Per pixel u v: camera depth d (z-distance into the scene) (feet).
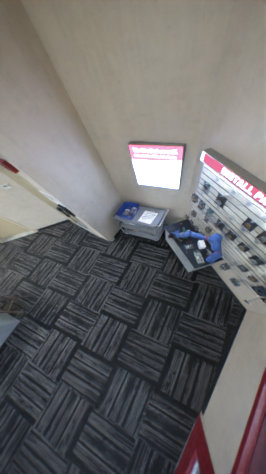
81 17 2.693
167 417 6.052
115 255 10.139
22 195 8.797
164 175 5.596
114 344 7.606
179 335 7.334
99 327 8.111
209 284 8.247
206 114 3.468
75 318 8.553
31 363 7.811
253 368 4.874
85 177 5.960
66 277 9.942
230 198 4.106
